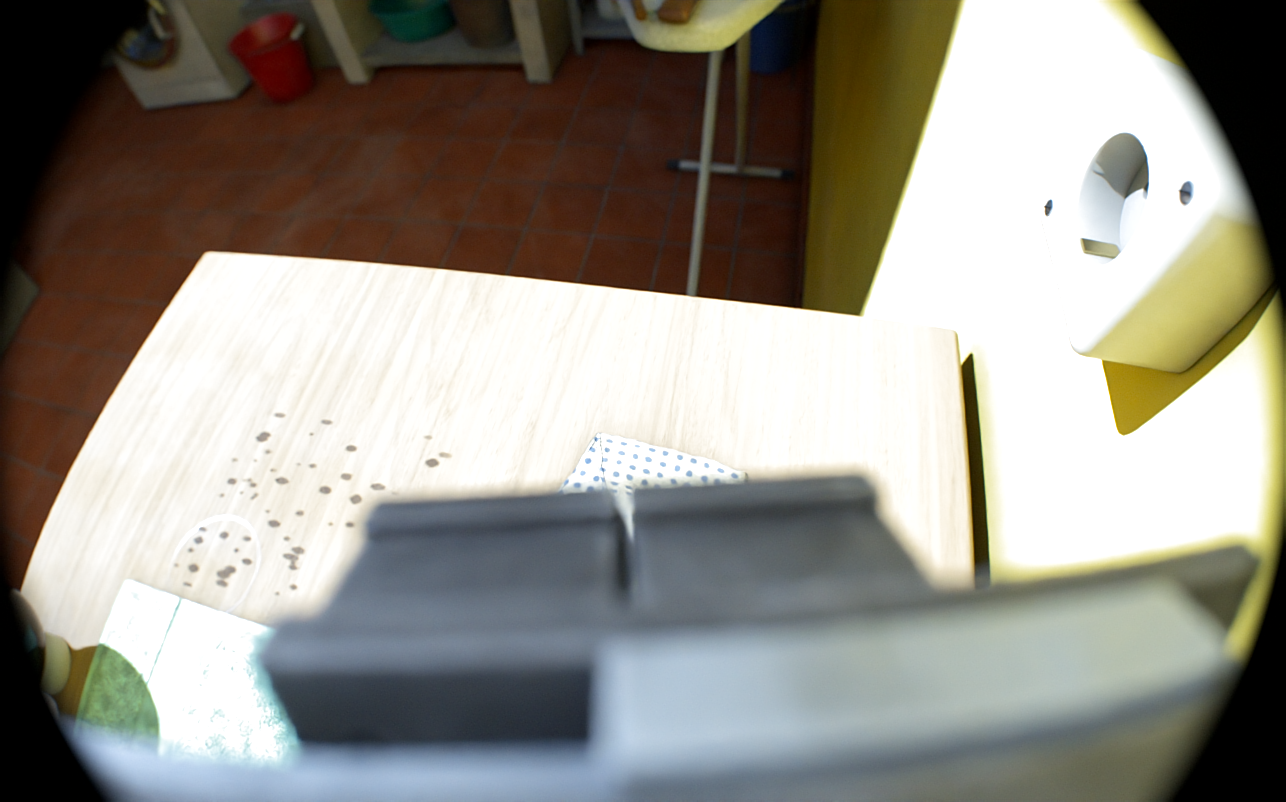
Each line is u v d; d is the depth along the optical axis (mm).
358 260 1599
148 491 307
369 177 1784
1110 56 202
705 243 1539
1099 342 157
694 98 1867
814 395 310
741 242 1532
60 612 273
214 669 253
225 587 277
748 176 1660
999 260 310
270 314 365
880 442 294
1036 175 272
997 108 326
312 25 2011
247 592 275
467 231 1622
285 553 284
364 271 377
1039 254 264
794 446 296
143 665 254
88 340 1550
